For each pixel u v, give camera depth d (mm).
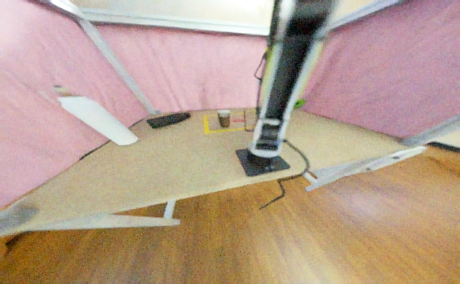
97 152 382
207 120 682
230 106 971
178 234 732
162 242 696
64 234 739
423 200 917
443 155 1450
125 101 616
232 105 963
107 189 249
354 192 989
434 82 359
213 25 541
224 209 871
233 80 800
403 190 1001
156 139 464
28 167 251
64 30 399
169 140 455
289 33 146
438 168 1241
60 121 326
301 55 160
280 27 130
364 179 1117
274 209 867
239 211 856
